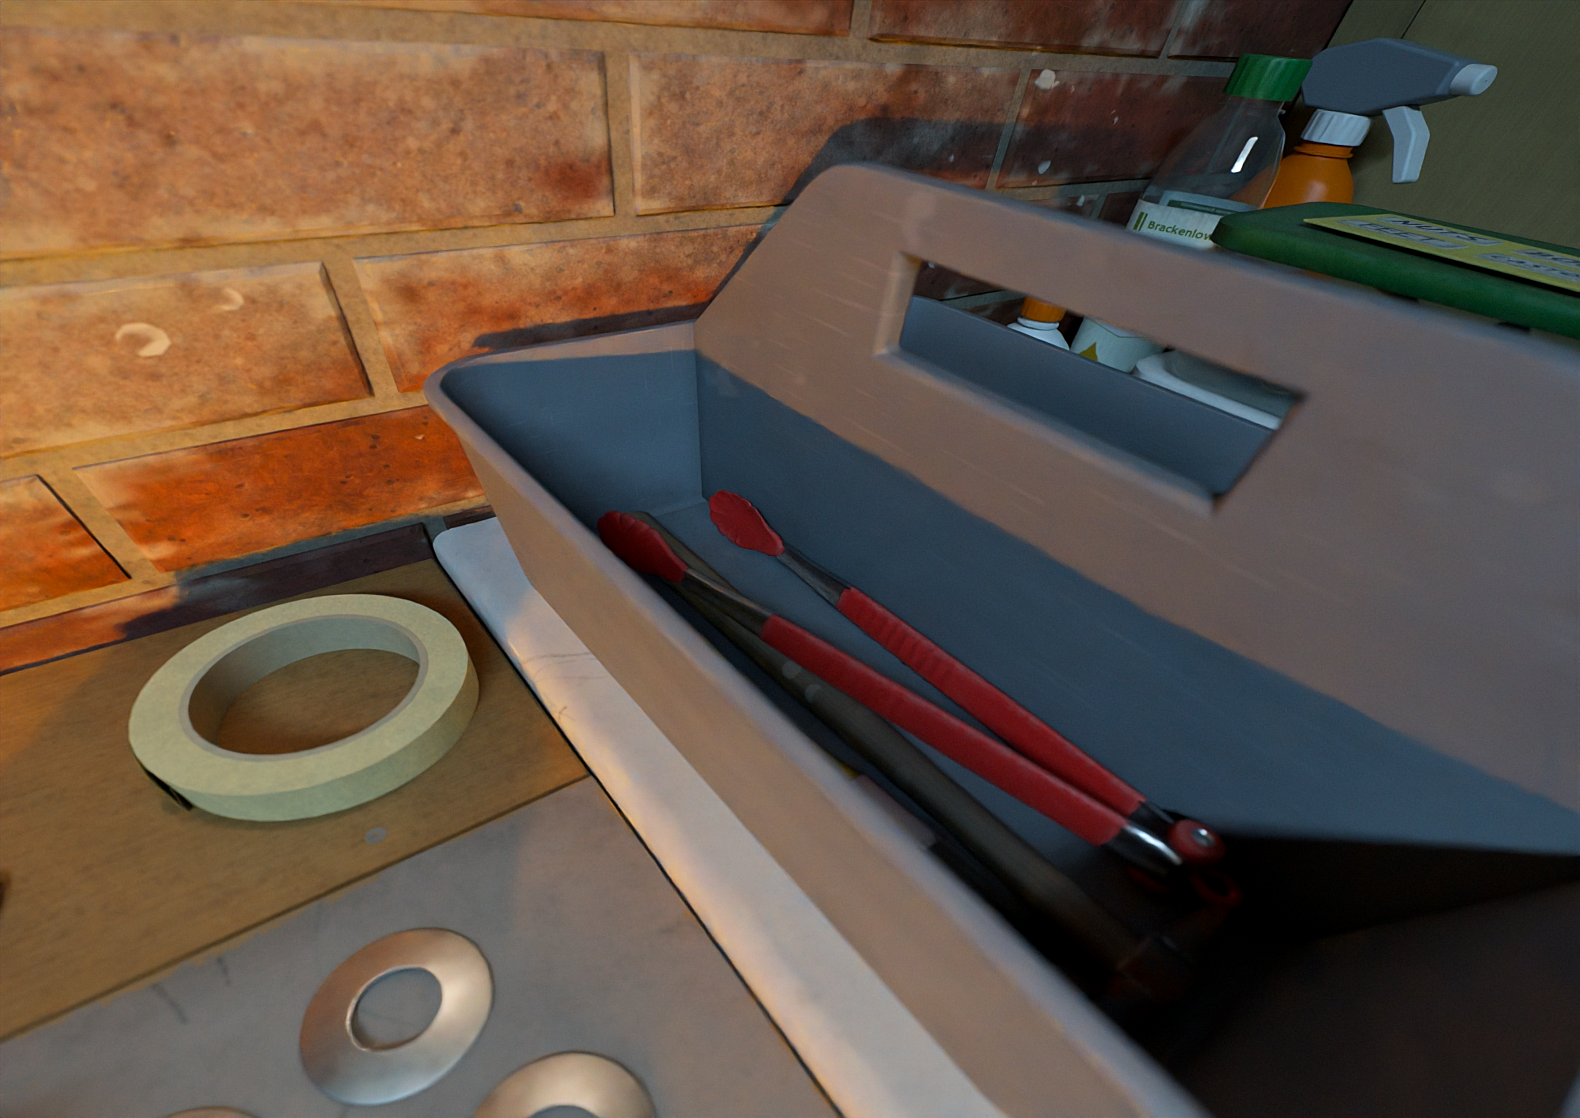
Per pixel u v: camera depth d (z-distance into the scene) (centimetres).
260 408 28.5
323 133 23.6
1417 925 18.7
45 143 20.5
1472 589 15.0
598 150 28.6
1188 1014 21.2
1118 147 45.1
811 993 21.1
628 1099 19.9
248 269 25.2
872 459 27.8
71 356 24.1
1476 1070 12.7
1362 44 42.2
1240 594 18.9
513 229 29.2
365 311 28.4
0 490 25.7
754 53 29.6
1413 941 18.1
